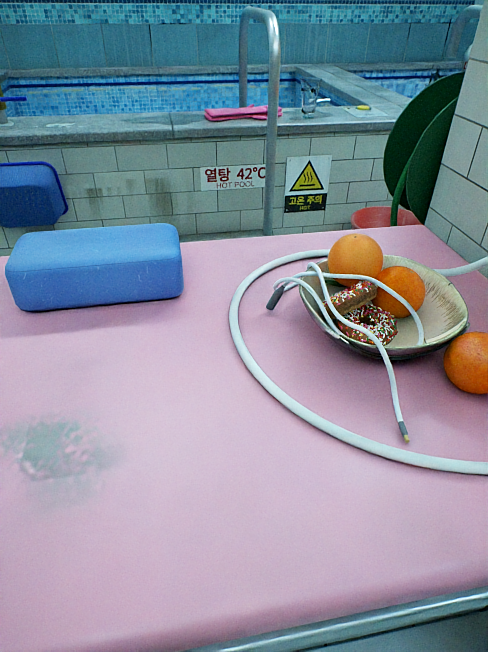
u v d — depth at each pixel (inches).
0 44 110.46
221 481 18.43
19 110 117.50
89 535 16.59
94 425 20.69
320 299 27.24
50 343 25.34
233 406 21.70
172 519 17.11
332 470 18.89
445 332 23.94
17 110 117.42
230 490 18.11
